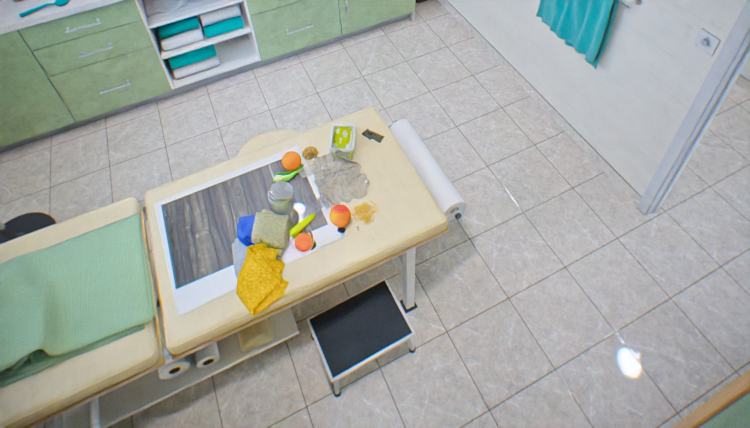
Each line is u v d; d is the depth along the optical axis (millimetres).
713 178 2800
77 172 3033
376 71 3570
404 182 2082
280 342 2279
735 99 3220
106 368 1608
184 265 1853
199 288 1788
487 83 3433
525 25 3151
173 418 2077
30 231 2713
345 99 3385
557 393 2080
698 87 2126
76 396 1571
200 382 2172
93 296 1760
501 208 2731
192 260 1866
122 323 1686
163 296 1776
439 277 2468
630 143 2611
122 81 3167
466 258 2533
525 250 2548
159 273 1840
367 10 3681
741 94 3249
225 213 2008
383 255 1880
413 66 3591
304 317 2356
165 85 3321
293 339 2286
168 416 2083
